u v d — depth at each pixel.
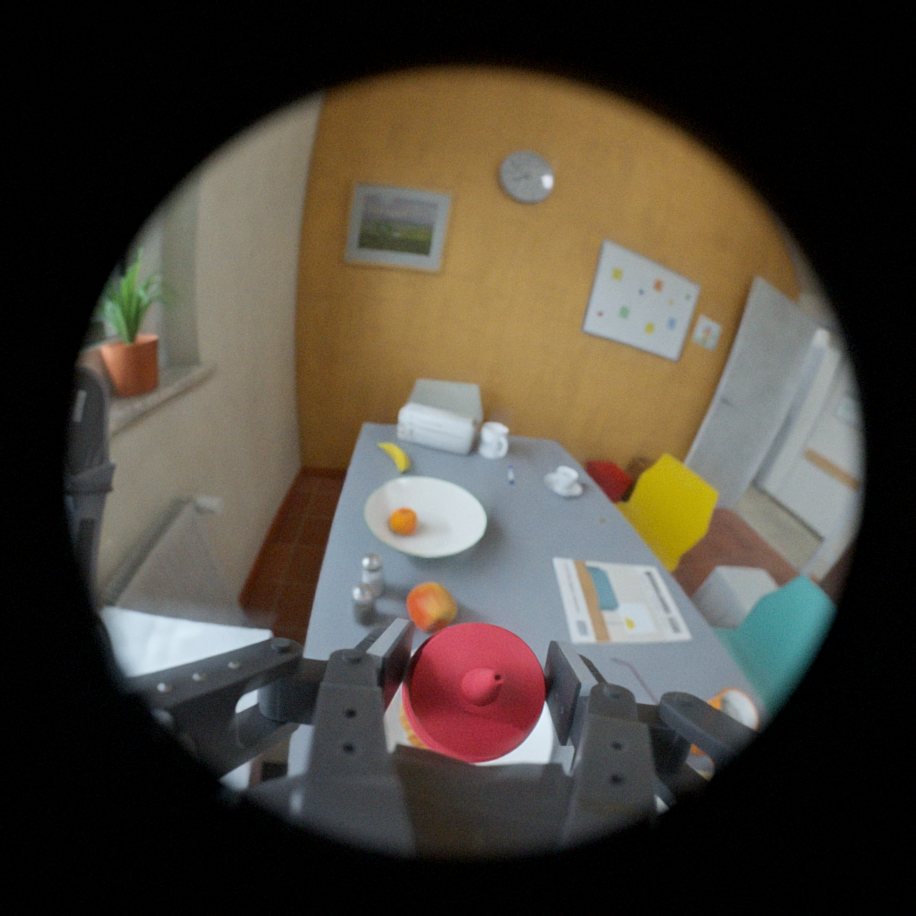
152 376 0.509
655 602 0.563
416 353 1.700
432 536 0.651
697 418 2.274
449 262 1.467
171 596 0.519
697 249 1.534
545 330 1.738
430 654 0.090
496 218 1.370
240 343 0.954
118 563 0.433
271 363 1.276
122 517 0.457
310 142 0.973
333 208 1.215
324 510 1.709
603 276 1.589
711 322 1.830
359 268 1.407
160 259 0.543
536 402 1.978
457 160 1.178
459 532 0.660
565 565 0.636
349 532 0.621
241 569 1.076
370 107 0.950
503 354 1.781
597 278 1.593
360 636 0.427
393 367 1.719
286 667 0.059
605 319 1.734
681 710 0.051
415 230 1.344
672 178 1.273
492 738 0.073
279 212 0.967
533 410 2.005
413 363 1.727
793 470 2.778
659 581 0.621
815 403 2.437
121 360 0.424
